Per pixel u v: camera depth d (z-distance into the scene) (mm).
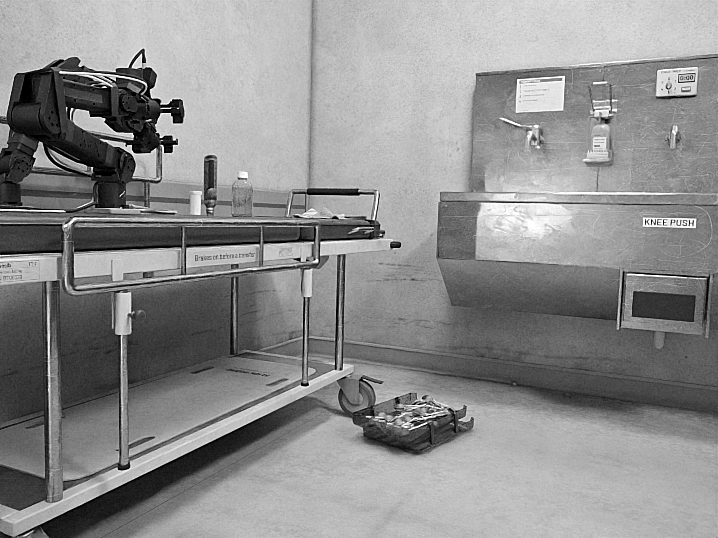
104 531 1497
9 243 1083
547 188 2766
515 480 1859
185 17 2451
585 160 2480
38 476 1335
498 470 1930
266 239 1800
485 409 2551
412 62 3090
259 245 1684
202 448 2043
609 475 1915
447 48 3007
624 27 2658
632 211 2192
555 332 2870
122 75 1250
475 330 3038
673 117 2529
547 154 2757
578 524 1598
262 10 2912
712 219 2085
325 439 2156
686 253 2126
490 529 1559
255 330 3025
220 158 2701
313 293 3433
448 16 2994
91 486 1301
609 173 2649
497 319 2986
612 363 2769
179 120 1578
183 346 2561
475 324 3036
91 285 1173
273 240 1840
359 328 3321
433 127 3064
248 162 2887
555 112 2730
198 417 1739
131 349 2304
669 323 2165
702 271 2108
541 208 2329
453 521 1595
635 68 2578
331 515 1609
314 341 3448
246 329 2956
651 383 2702
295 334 3371
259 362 2407
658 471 1957
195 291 2607
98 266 1215
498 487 1806
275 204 3074
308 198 3406
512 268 2419
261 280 3044
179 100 1570
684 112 2510
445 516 1621
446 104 3027
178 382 2092
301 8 3219
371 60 3187
